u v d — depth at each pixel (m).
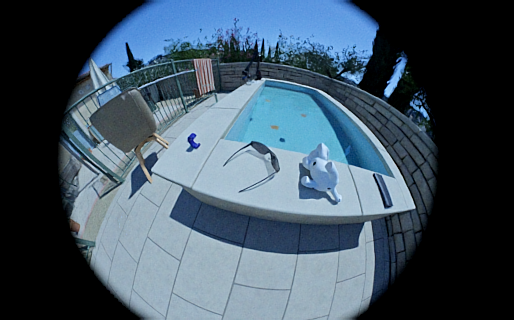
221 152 0.372
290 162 0.346
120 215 0.502
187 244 0.514
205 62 1.680
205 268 0.422
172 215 0.635
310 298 0.241
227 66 2.233
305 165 0.305
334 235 0.526
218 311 0.210
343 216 0.216
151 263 0.344
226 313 0.205
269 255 0.500
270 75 2.273
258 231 0.610
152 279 0.258
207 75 1.968
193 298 0.252
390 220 0.379
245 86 1.177
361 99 0.994
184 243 0.514
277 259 0.478
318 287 0.287
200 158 0.352
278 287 0.342
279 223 0.642
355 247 0.408
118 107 0.282
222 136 0.456
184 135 0.447
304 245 0.521
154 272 0.304
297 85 1.810
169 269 0.360
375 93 1.682
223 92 2.789
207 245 0.531
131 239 0.406
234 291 0.331
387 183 0.254
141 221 0.540
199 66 1.551
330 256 0.427
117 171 0.843
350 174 0.308
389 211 0.167
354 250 0.395
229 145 0.396
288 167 0.332
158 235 0.508
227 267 0.443
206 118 0.550
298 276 0.378
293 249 0.513
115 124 0.316
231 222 0.648
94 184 0.596
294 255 0.484
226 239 0.571
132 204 0.614
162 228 0.552
